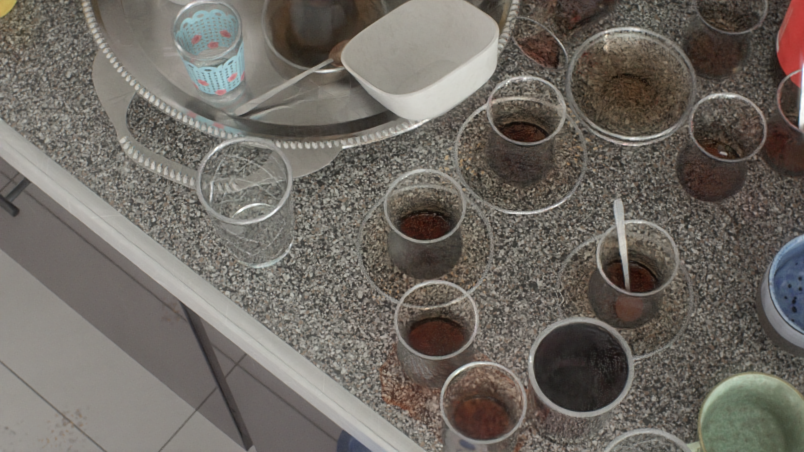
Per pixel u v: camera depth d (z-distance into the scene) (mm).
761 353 1031
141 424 1947
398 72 1121
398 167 1096
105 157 1104
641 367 1029
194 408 1813
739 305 1046
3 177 1445
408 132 1108
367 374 1030
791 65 1070
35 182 1129
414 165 1097
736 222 1073
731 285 1053
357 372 1031
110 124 1116
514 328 1042
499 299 1052
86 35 1149
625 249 986
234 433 1742
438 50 1126
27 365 1984
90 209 1087
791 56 1064
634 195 1084
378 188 1090
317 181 1093
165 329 1484
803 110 1044
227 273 1064
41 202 1404
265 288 1058
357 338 1041
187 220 1082
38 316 2013
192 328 1377
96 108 1122
